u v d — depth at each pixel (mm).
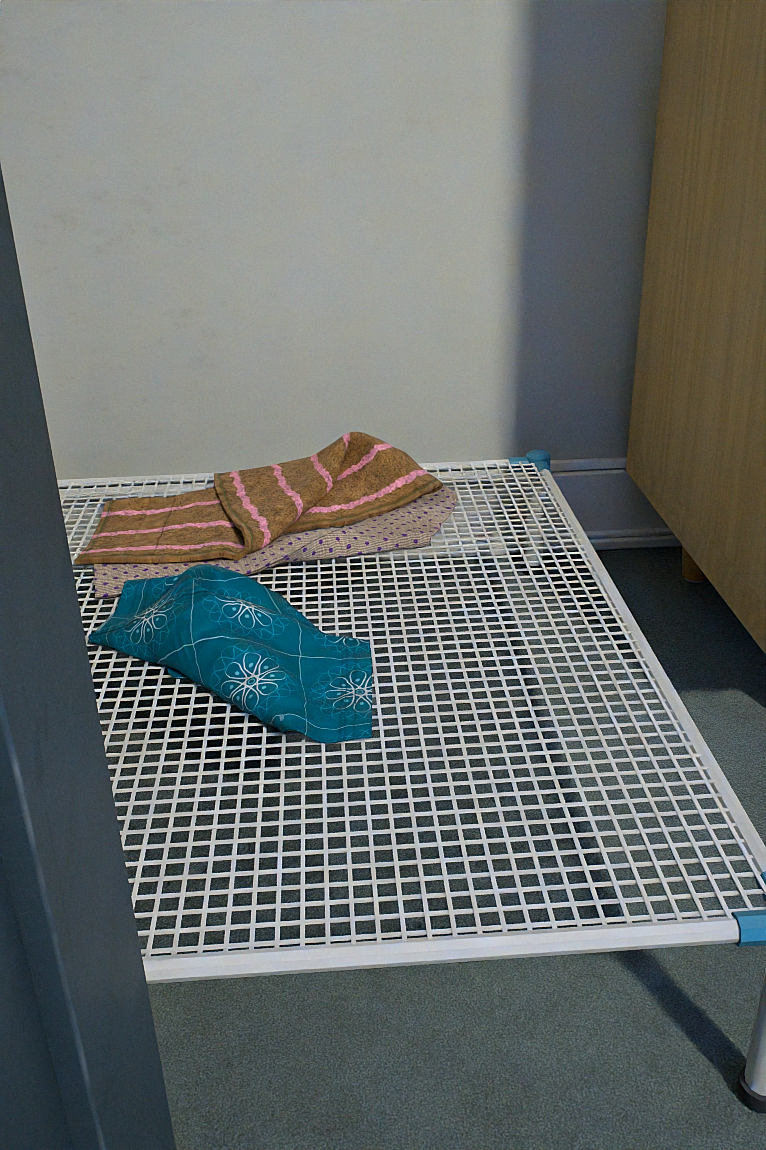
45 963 246
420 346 1055
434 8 918
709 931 487
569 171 988
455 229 1005
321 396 1071
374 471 937
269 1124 542
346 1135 536
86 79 925
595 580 806
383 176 979
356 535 858
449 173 982
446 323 1046
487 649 717
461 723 642
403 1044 584
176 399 1062
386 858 718
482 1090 557
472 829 743
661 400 959
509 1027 592
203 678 671
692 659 940
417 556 1131
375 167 975
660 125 924
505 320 1049
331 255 1008
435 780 793
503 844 728
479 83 948
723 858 529
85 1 897
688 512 903
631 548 1147
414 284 1026
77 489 999
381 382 1069
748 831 546
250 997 615
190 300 1018
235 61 926
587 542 866
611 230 1016
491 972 628
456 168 980
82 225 980
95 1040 274
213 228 989
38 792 234
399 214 995
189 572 727
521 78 949
